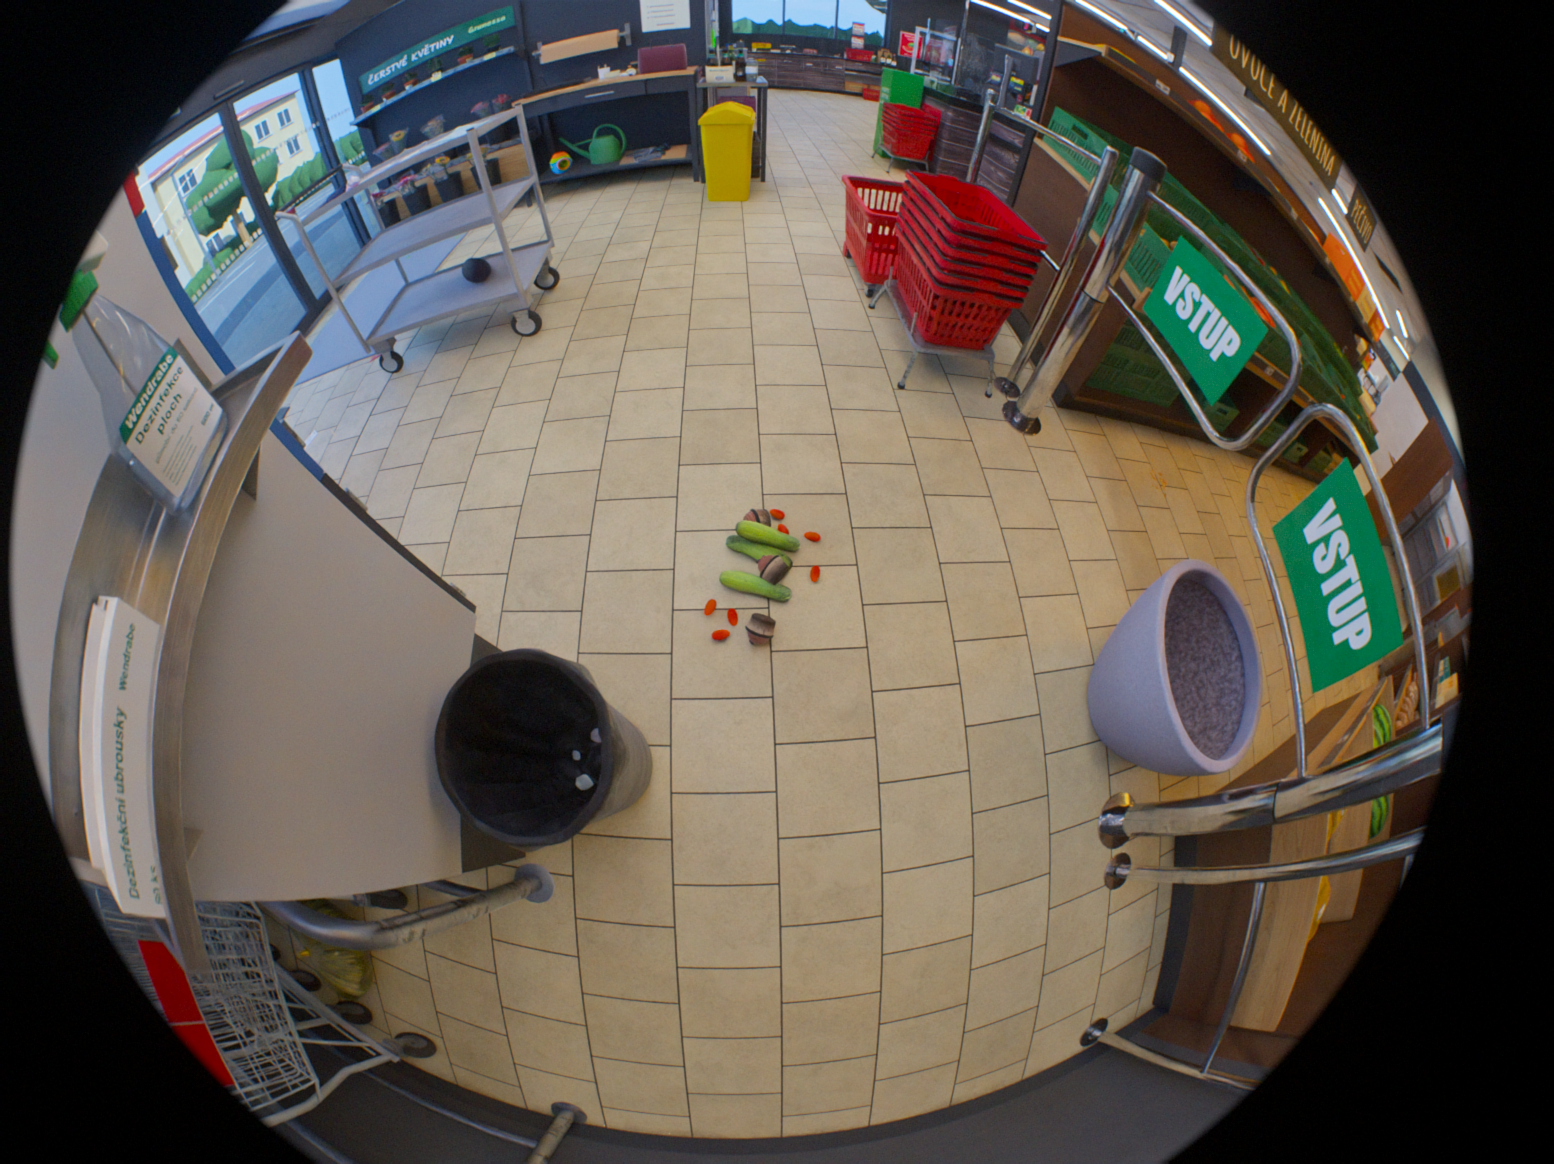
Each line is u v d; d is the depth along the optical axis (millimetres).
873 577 1137
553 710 875
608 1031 667
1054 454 1320
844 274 1724
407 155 879
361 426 1420
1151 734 659
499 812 595
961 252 939
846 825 898
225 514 157
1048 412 1404
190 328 142
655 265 1760
